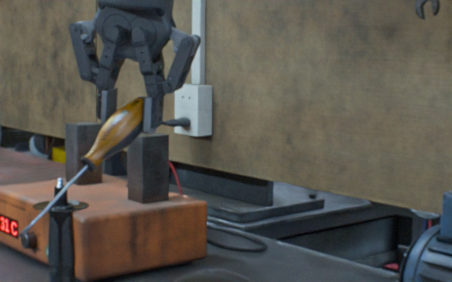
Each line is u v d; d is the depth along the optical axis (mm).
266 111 1438
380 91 1242
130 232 1172
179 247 1232
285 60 1394
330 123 1325
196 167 1812
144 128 823
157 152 1232
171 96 1646
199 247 1257
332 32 1308
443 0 1143
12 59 2182
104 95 829
